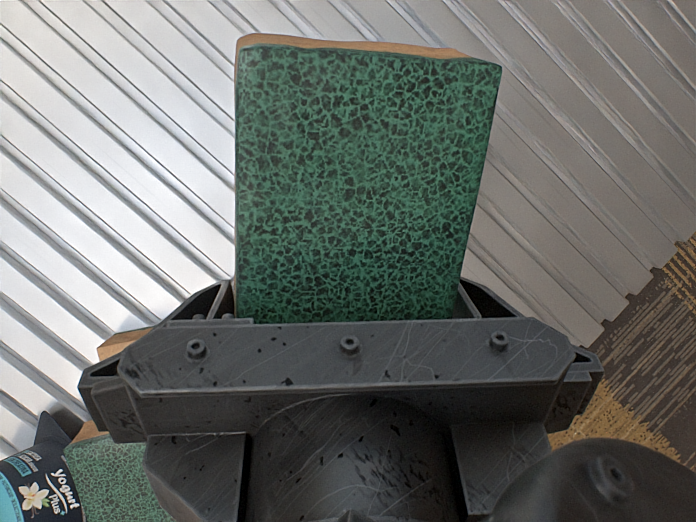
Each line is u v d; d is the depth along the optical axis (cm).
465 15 45.3
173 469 15.0
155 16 42.0
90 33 41.7
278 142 16.5
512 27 44.9
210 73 43.0
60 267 43.9
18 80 41.6
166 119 44.3
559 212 47.5
